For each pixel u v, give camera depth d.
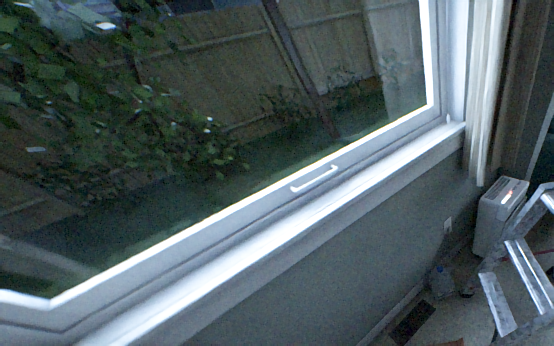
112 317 0.422
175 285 0.457
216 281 0.451
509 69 0.627
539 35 0.577
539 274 0.755
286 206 0.559
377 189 0.659
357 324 1.019
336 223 0.610
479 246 1.383
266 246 0.501
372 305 1.032
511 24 0.589
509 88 0.676
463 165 0.919
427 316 1.259
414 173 0.747
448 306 1.288
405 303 1.291
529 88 0.669
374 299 1.016
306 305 0.706
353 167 0.646
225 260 0.487
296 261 0.577
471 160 0.825
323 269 0.680
